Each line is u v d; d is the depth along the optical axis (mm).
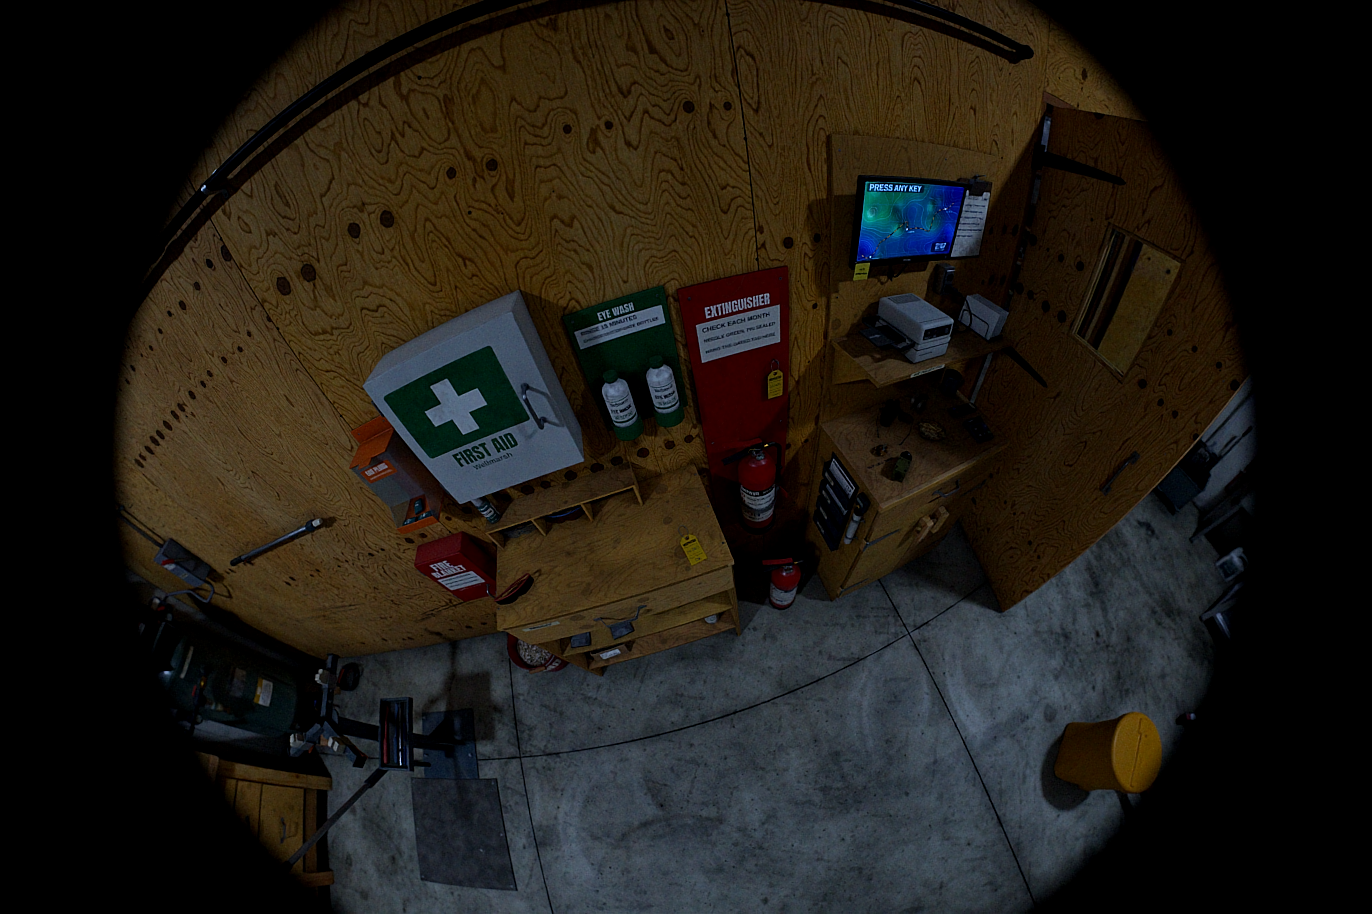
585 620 1052
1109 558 1326
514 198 577
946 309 1068
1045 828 623
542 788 1251
